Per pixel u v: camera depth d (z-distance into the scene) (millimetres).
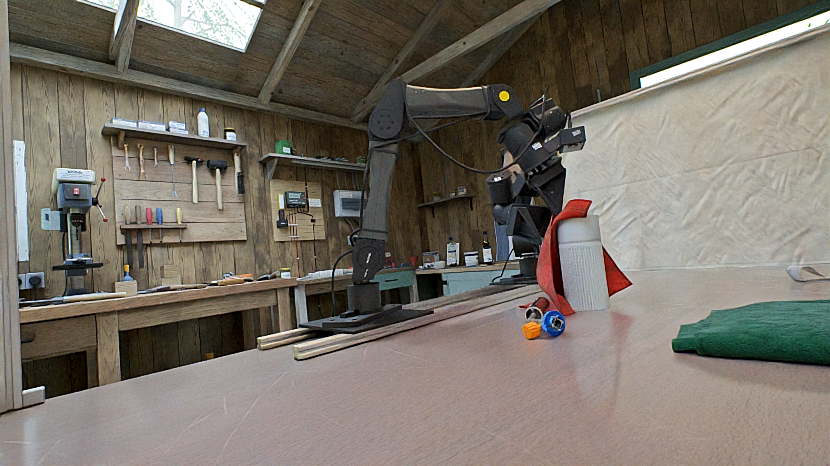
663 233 1304
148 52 2170
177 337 2240
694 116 1226
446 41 2950
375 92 3025
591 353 441
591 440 251
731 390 304
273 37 2377
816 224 1038
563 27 2857
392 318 685
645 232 1341
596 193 1452
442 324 717
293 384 440
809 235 1048
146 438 330
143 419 377
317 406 363
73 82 2029
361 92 3098
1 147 473
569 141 737
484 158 3389
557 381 363
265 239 2676
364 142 3434
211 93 2463
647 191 1335
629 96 1333
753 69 1121
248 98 2636
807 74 1041
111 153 2110
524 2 2101
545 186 774
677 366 370
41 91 1934
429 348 543
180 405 408
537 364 421
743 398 288
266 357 594
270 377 479
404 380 413
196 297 1742
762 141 1112
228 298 1881
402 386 395
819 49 1024
